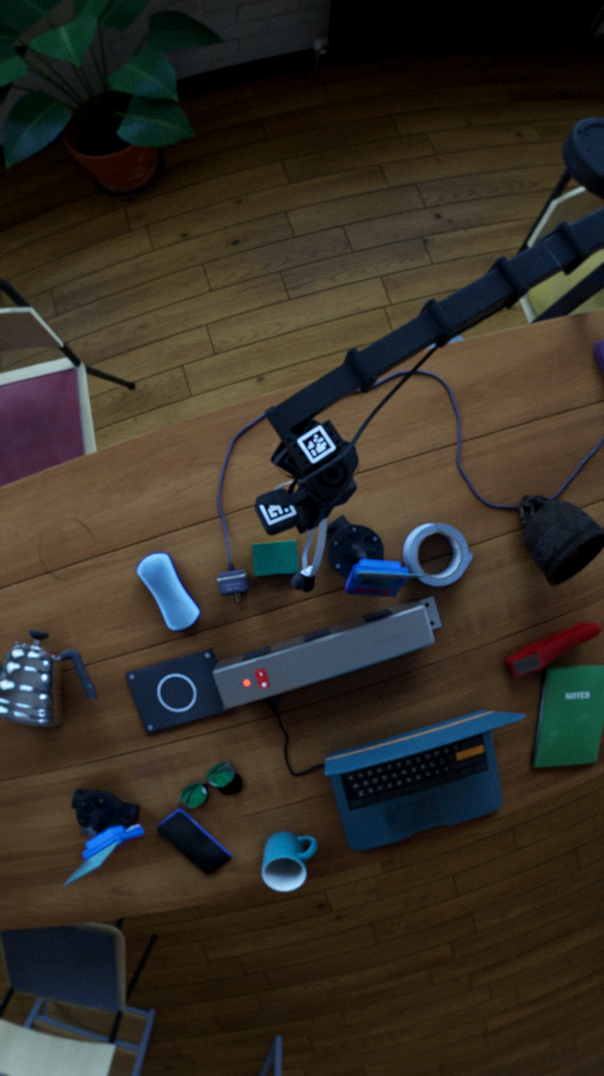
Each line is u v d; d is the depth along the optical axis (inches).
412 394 37.97
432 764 37.57
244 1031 68.42
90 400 67.05
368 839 37.68
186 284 66.91
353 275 66.99
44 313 66.85
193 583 38.07
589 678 37.84
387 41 58.29
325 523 29.73
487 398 38.00
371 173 66.79
